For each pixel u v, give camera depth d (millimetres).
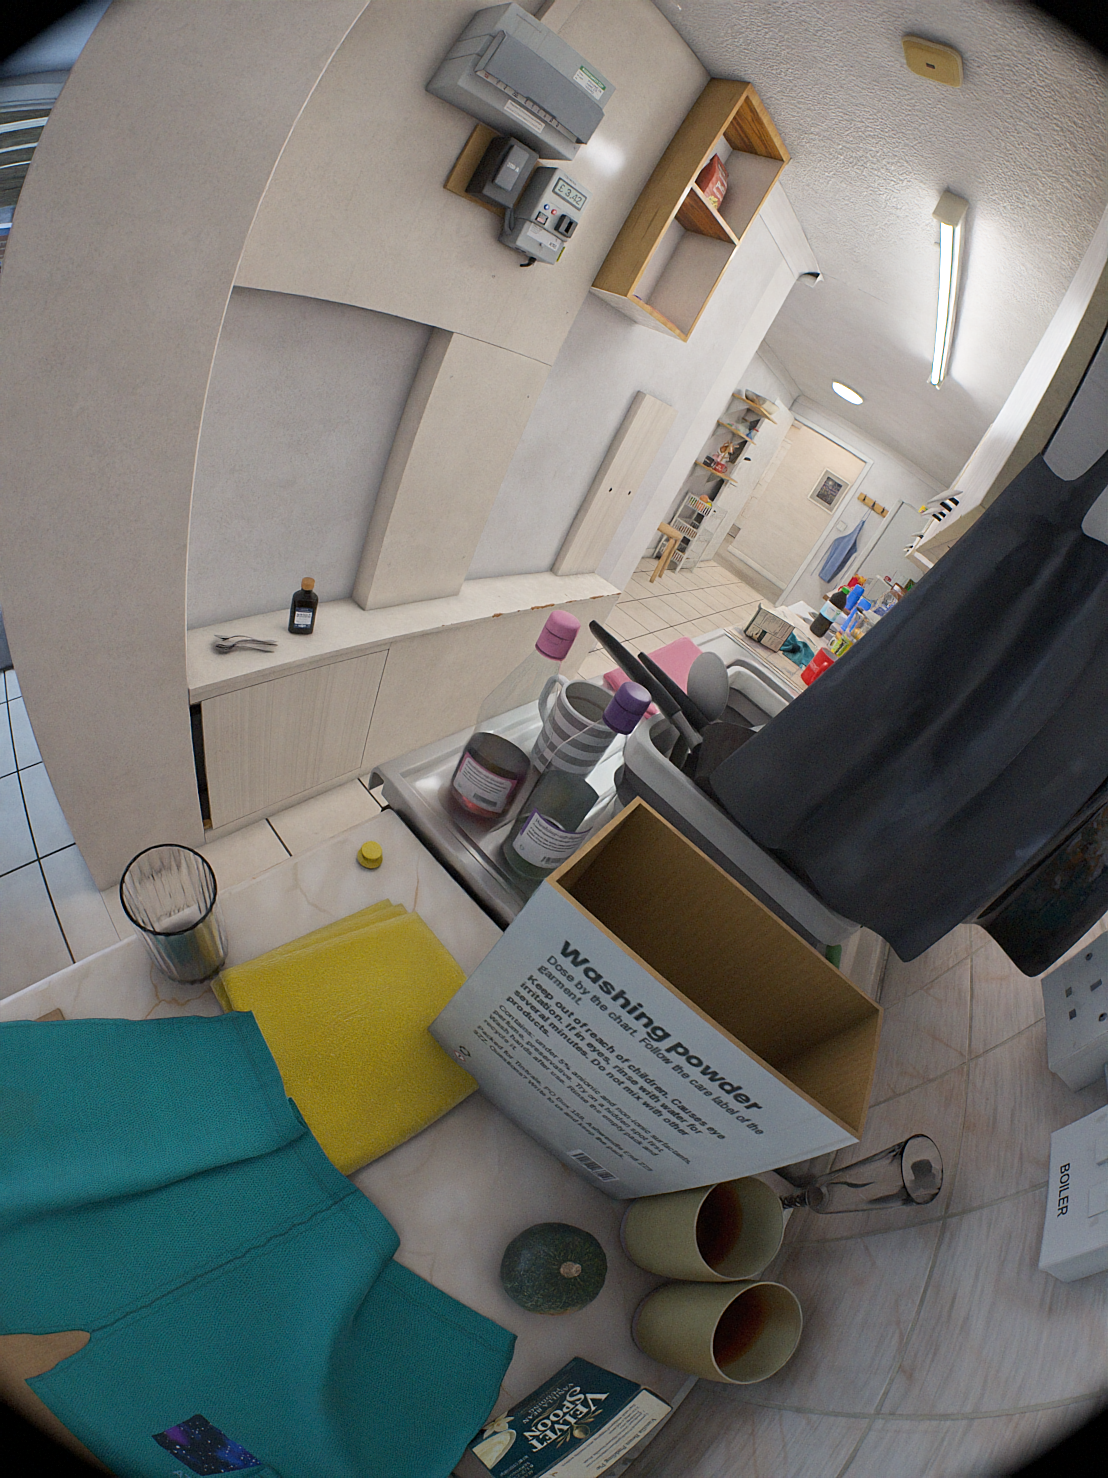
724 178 891
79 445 439
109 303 336
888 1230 211
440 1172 274
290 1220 206
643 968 204
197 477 777
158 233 312
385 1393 128
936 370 1590
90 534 537
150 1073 231
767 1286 199
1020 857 245
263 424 809
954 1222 170
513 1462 83
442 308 821
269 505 954
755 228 1226
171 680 835
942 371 1624
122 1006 253
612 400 1525
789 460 6110
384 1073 304
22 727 1089
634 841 300
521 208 695
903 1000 466
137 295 359
